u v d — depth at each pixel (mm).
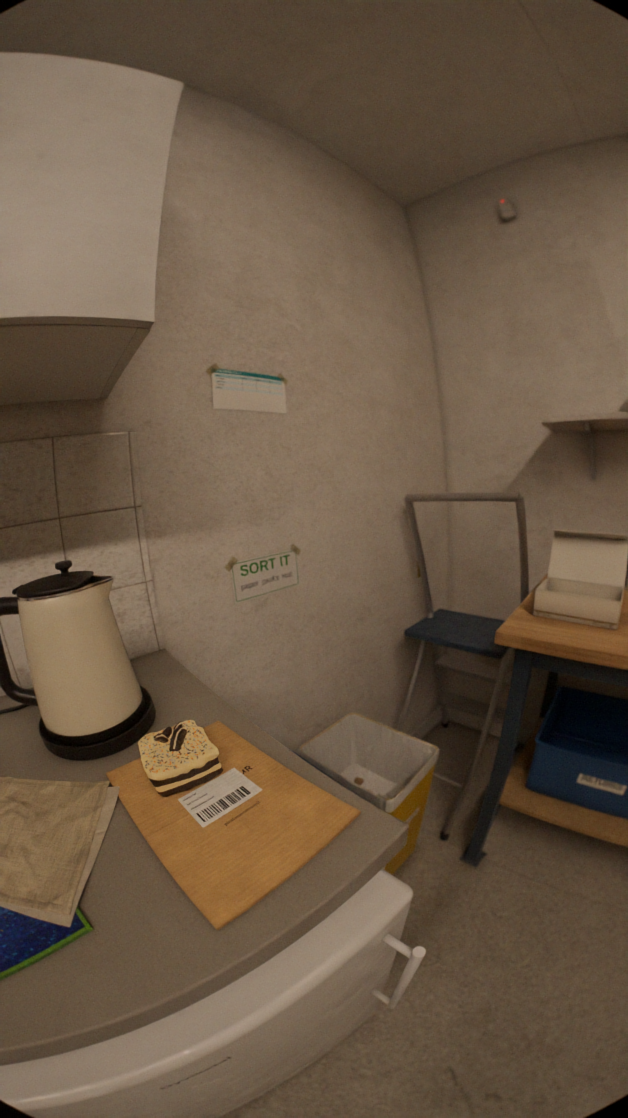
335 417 976
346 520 1040
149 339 603
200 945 144
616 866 574
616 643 517
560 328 929
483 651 956
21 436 471
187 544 720
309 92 515
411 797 760
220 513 766
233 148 597
